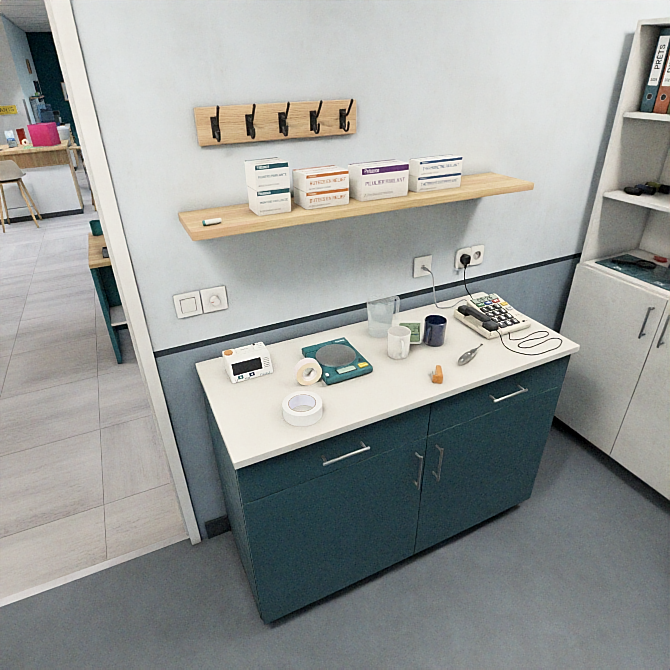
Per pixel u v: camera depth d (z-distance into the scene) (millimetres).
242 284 1554
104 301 3003
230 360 1478
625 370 2089
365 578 1835
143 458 2435
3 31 7937
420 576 1837
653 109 1826
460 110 1618
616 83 1874
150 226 1346
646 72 1828
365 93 1445
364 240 1686
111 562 1908
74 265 4947
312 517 1452
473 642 1614
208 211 1359
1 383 3053
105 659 1582
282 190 1298
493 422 1657
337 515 1503
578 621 1663
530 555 1903
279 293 1631
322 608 1733
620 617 1669
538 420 1789
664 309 1869
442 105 1579
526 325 1746
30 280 4609
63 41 1063
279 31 1263
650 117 1781
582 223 2167
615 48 1792
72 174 6531
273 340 1707
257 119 1325
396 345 1560
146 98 1199
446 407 1497
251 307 1608
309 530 1475
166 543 1986
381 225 1689
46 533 2034
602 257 2237
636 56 1768
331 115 1412
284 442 1247
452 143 1664
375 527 1629
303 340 1715
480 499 1868
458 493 1771
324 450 1338
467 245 1913
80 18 1067
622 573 1819
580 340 2279
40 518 2105
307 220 1312
